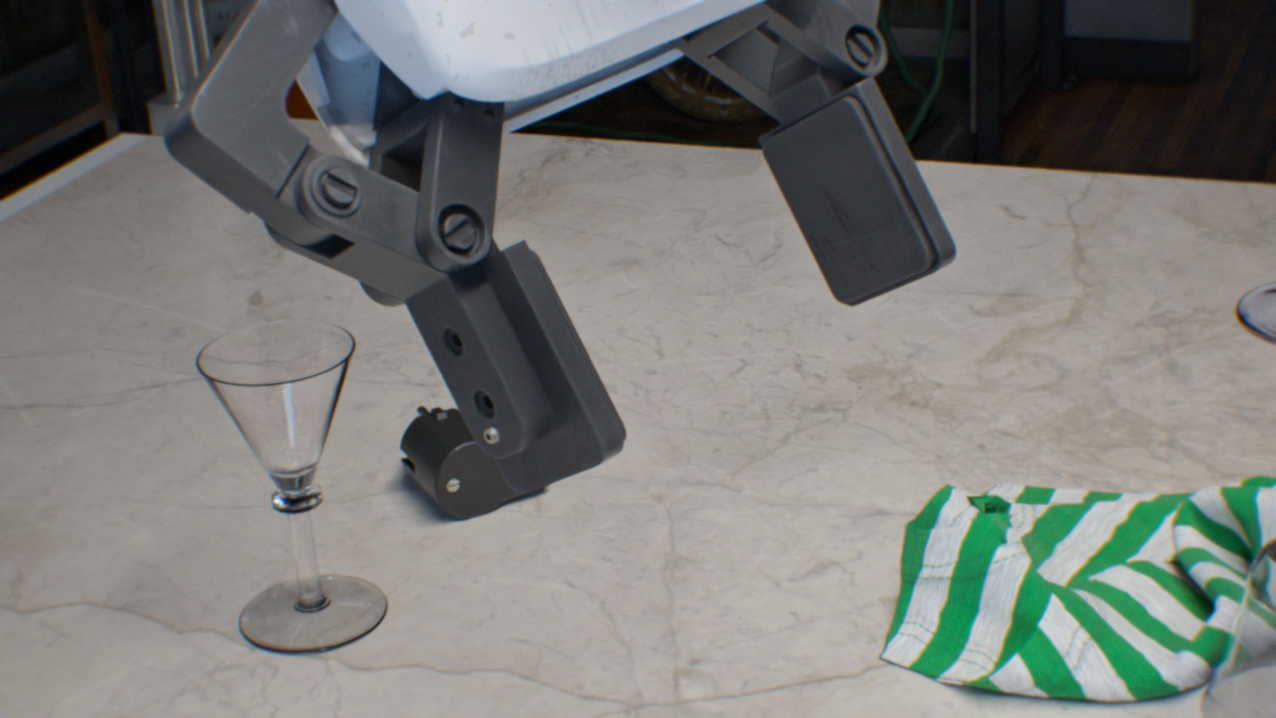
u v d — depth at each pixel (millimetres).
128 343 1255
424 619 950
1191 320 1197
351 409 1154
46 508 1069
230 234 1412
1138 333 1185
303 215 353
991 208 1375
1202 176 3650
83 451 1126
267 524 1040
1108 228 1331
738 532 1006
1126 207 1363
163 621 962
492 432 369
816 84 424
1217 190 1381
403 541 1016
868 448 1077
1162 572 919
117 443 1132
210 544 1025
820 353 1185
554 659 914
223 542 1026
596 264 1326
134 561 1014
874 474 1051
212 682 913
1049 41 4114
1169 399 1108
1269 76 4132
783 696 878
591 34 367
